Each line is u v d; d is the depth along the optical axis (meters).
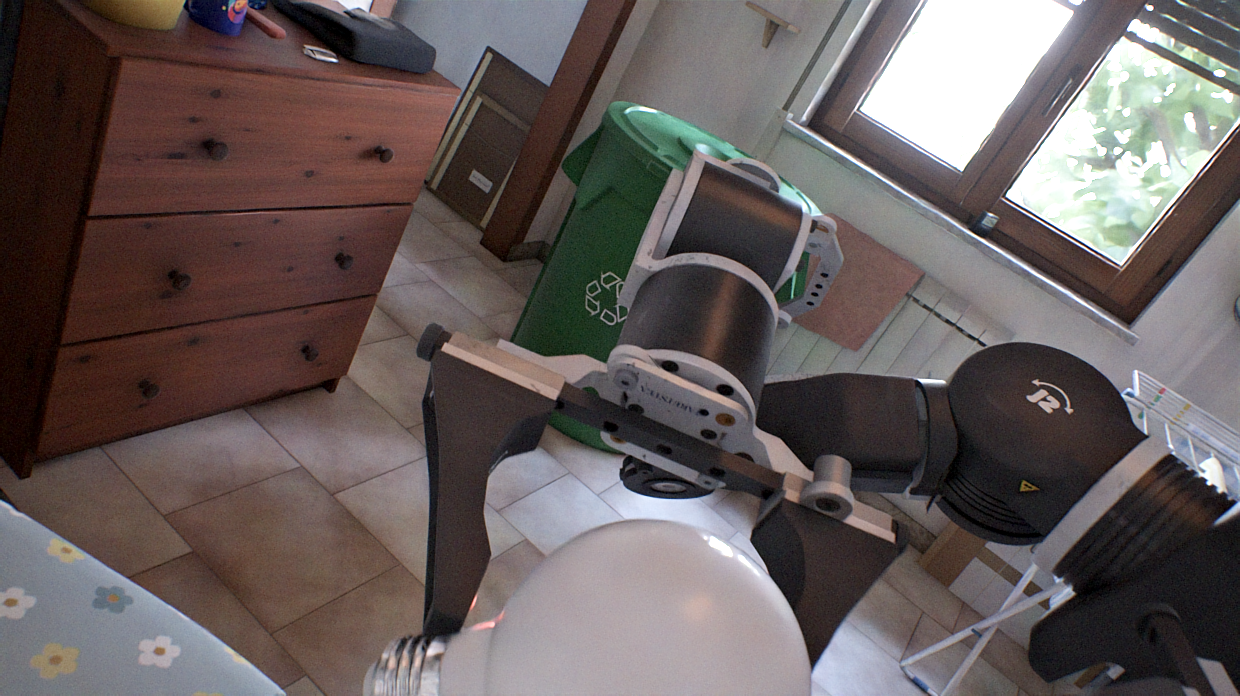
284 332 1.870
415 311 2.729
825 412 0.530
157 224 1.441
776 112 2.891
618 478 2.481
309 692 1.496
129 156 1.324
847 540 0.281
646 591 0.191
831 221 0.369
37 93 1.330
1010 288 2.682
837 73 2.906
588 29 2.985
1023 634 2.737
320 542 1.781
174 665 0.480
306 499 1.861
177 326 1.626
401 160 1.824
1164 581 0.450
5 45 1.221
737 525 2.567
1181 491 0.472
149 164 1.360
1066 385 0.519
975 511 0.541
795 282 2.485
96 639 0.471
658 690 0.179
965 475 0.523
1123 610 0.463
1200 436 2.056
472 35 3.498
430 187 3.573
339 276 1.900
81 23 1.229
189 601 1.533
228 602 1.568
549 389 0.282
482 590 1.879
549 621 0.193
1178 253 2.526
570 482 2.359
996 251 2.637
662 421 0.305
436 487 0.274
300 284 1.815
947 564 2.828
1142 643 0.458
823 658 2.234
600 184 2.306
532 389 0.280
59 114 1.312
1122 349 2.561
